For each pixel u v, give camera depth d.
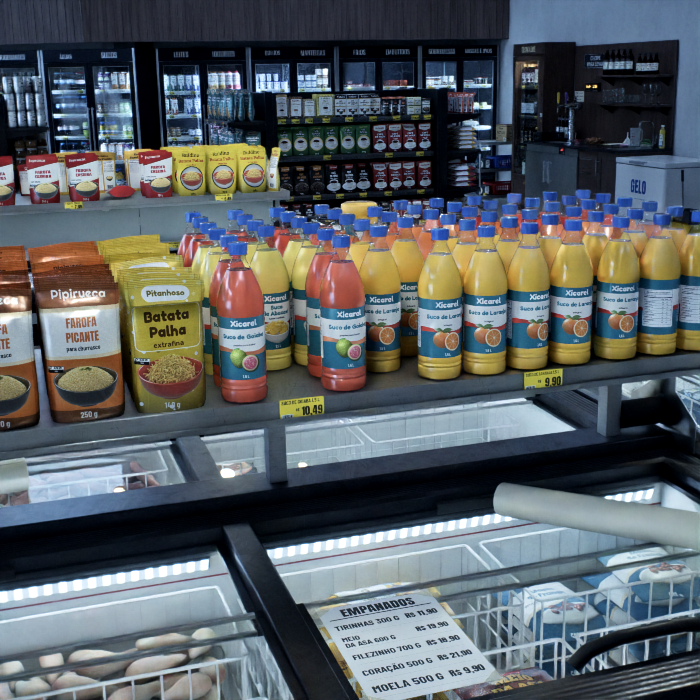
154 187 5.299
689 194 9.935
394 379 2.064
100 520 2.125
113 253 2.202
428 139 8.813
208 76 13.252
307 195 8.574
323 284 1.954
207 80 13.131
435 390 2.016
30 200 5.313
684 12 10.414
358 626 1.753
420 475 2.334
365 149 8.658
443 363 2.036
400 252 2.175
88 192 5.202
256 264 2.091
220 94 8.513
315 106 8.440
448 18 13.678
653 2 10.885
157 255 2.127
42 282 1.869
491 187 13.693
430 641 1.702
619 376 2.142
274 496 2.234
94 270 1.987
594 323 2.236
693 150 10.488
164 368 1.860
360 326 1.965
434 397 2.019
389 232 2.481
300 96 8.773
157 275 1.892
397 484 2.321
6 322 1.765
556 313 2.120
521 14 13.619
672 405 2.524
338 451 3.275
